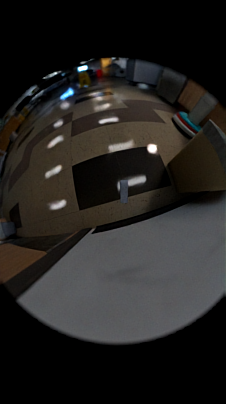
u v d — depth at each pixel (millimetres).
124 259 133
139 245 170
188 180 310
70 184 468
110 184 464
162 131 468
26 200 475
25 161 489
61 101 524
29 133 512
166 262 88
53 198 469
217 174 126
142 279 74
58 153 477
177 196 456
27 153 492
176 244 118
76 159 472
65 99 523
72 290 59
